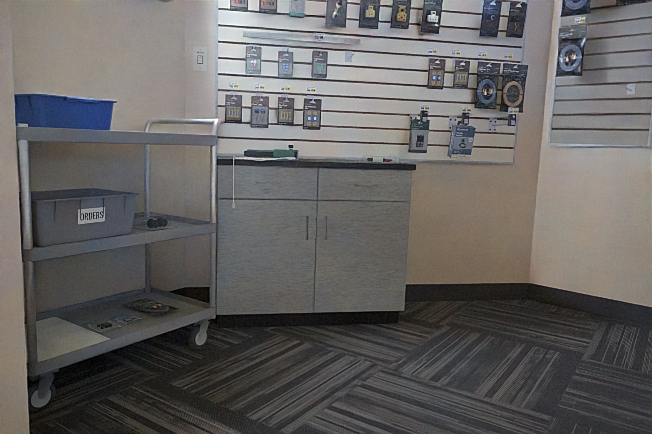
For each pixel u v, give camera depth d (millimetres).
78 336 1848
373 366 2049
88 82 2150
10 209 1152
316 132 2681
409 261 2889
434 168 2838
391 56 2693
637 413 1750
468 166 2870
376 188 2383
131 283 2424
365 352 2185
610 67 2654
